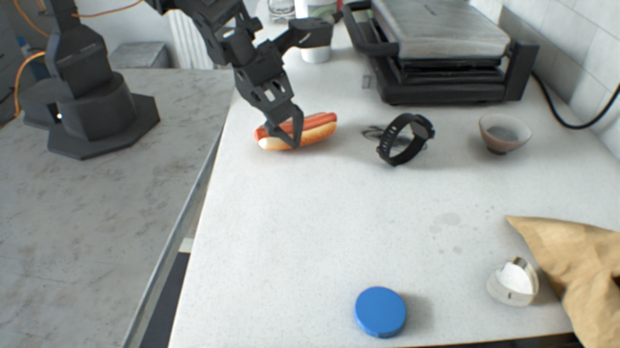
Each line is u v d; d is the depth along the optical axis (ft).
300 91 2.246
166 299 3.237
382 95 1.997
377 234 1.403
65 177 1.875
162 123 2.238
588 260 1.108
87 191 1.792
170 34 6.757
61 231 1.595
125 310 1.309
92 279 1.408
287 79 1.483
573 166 1.674
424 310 1.164
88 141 2.063
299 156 1.769
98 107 1.976
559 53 2.130
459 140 1.842
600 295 0.939
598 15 1.773
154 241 1.554
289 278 1.265
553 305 1.149
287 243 1.378
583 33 1.904
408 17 2.095
